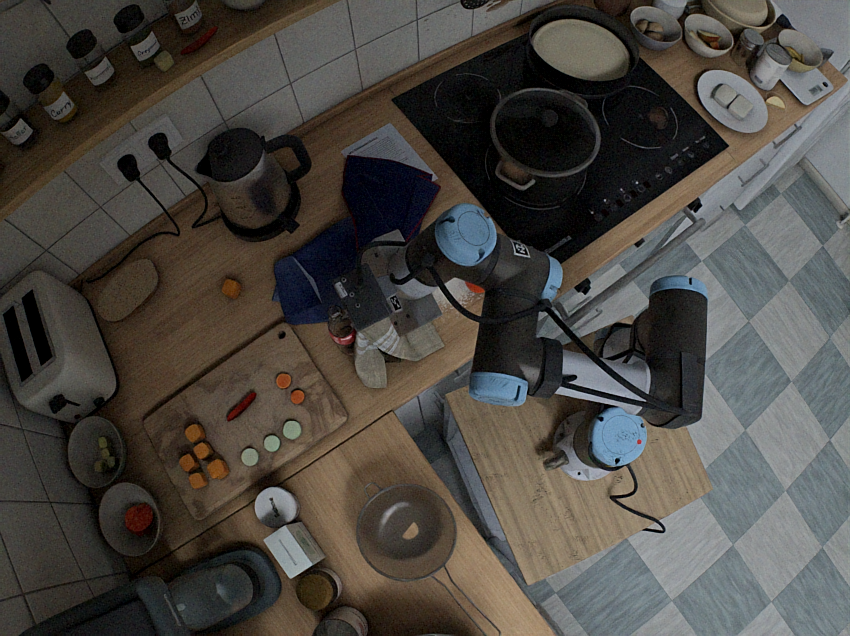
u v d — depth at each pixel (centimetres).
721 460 178.5
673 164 110.7
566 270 103.6
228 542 88.3
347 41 99.6
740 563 166.2
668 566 167.5
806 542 166.8
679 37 115.8
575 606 164.4
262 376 95.9
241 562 81.9
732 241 205.3
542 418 99.6
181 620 51.7
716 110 115.3
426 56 117.8
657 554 169.0
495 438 98.6
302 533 84.8
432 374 97.7
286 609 84.7
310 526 89.4
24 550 62.1
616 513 93.9
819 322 194.0
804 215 209.6
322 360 98.6
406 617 84.4
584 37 120.4
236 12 68.3
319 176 110.6
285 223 102.8
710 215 181.6
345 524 89.6
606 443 78.0
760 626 158.0
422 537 88.8
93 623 46.2
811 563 164.1
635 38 120.3
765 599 161.1
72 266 99.3
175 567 86.4
